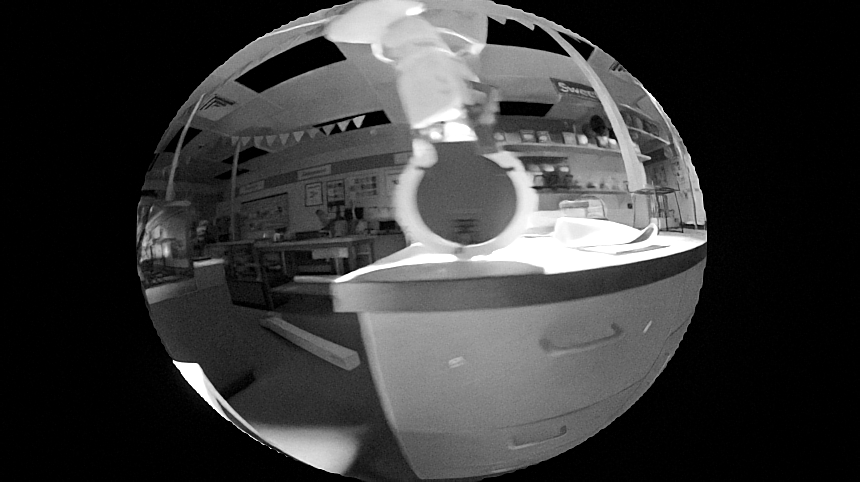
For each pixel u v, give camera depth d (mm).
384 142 4224
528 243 435
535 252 301
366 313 234
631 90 1325
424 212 287
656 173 2976
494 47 1431
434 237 293
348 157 4340
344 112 2800
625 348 195
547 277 178
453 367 226
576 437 208
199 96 1013
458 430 234
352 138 3857
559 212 740
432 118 249
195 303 698
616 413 191
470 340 221
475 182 261
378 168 4277
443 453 245
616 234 284
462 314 220
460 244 278
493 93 192
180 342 485
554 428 215
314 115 2714
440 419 236
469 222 274
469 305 189
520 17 744
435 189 280
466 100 227
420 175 283
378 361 237
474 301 188
